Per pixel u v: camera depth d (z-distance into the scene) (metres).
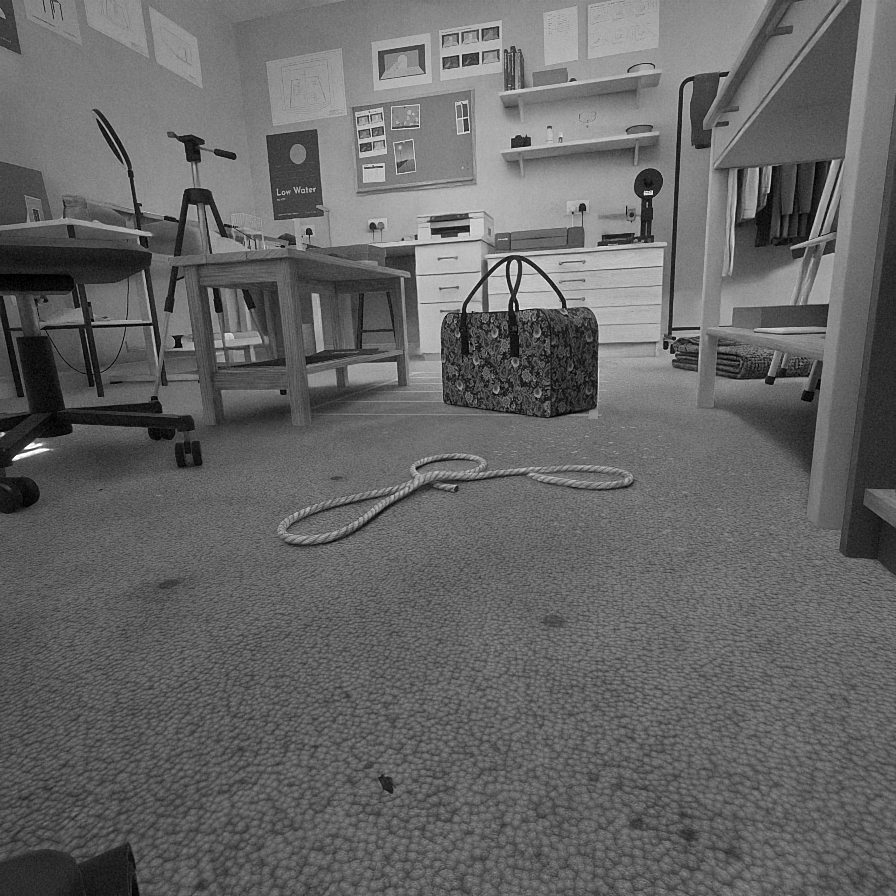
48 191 2.731
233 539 0.748
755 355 2.085
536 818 0.316
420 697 0.421
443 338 1.770
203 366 1.581
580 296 3.232
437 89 3.825
